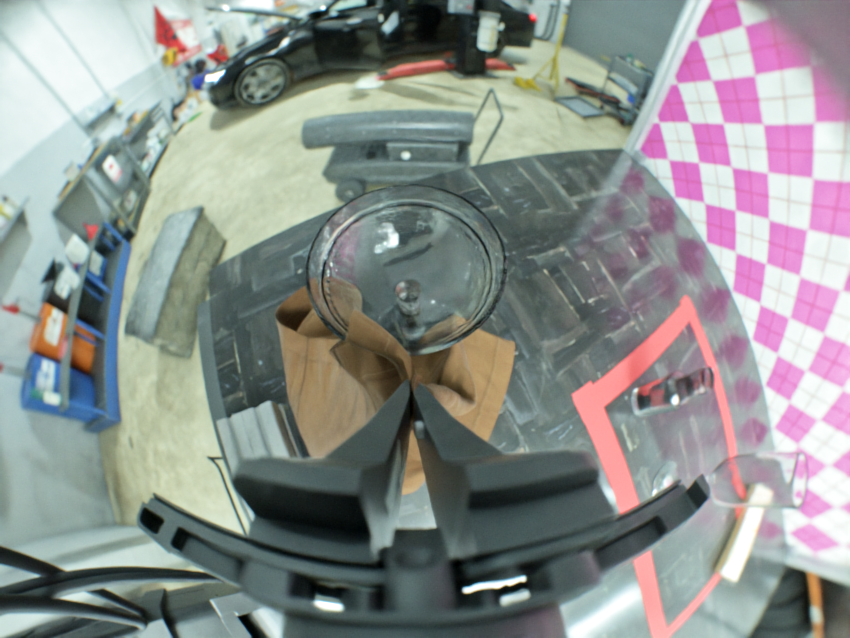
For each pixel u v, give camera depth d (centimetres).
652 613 12.0
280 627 6.2
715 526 16.5
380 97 216.2
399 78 238.4
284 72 204.1
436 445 7.3
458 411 19.5
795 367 15.9
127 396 107.7
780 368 20.2
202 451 102.4
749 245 25.7
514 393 29.0
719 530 15.8
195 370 119.0
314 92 234.1
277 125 206.1
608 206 40.0
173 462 96.8
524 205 39.0
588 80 292.4
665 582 14.6
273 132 200.8
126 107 133.4
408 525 23.7
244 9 104.4
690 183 36.6
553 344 31.0
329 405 23.7
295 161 178.0
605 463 25.3
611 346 30.8
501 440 27.2
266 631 5.6
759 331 26.8
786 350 18.6
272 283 34.1
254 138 200.4
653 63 242.9
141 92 154.8
